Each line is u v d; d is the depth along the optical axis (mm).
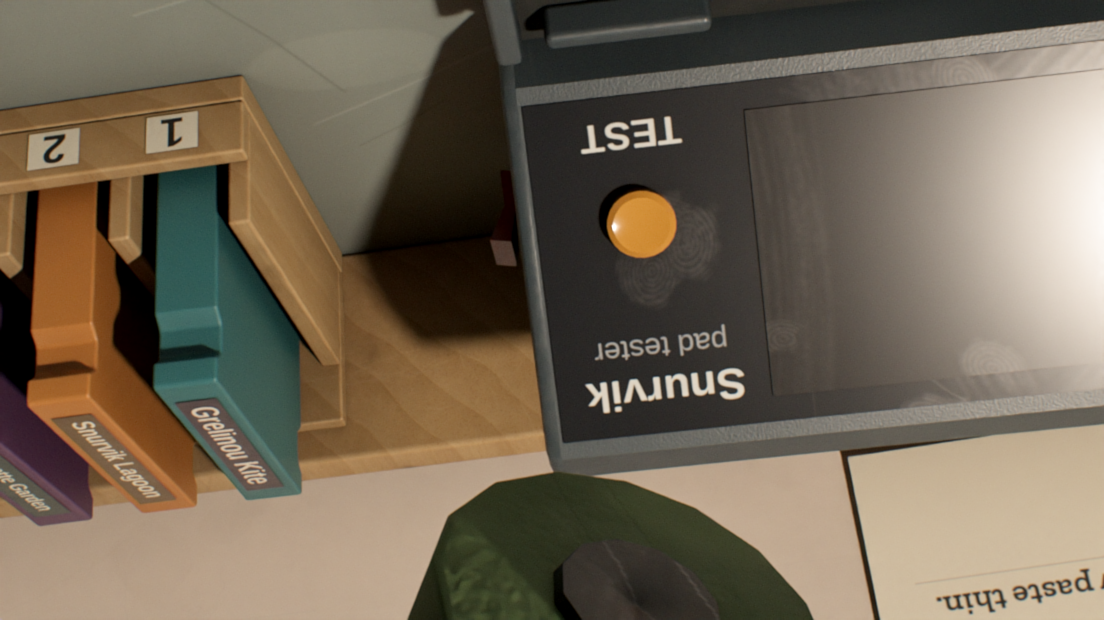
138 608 598
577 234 476
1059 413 484
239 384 503
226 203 514
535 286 480
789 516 580
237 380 502
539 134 471
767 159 470
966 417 483
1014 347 477
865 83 466
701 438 486
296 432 562
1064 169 468
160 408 541
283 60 506
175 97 510
